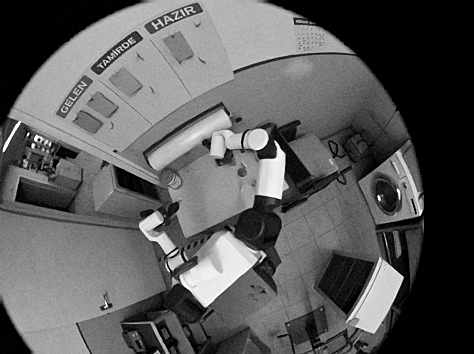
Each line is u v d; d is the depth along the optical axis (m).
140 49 0.279
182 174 1.124
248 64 0.469
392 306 0.534
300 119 0.971
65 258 0.886
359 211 1.174
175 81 0.475
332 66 0.404
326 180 0.820
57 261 0.801
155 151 0.778
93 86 0.326
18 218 0.535
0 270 0.255
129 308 1.360
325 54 0.326
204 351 1.358
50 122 0.331
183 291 0.518
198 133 0.707
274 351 1.278
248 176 0.939
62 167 2.801
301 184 0.738
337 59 0.326
